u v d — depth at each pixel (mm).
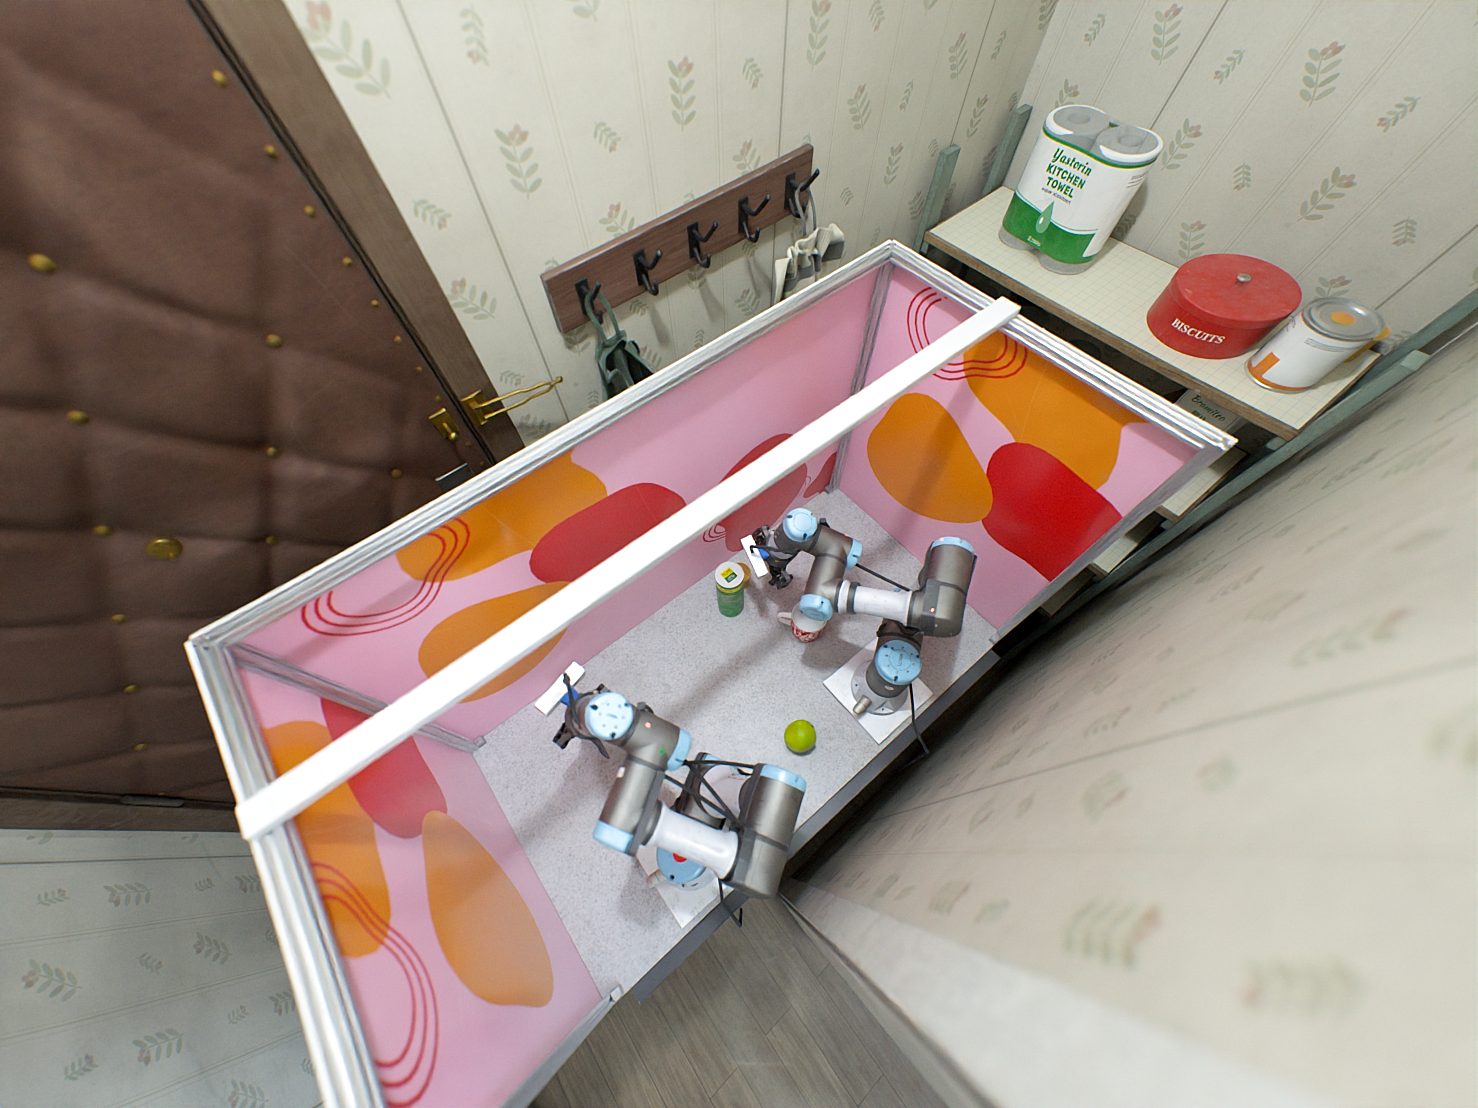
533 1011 787
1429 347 1061
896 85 1039
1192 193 1174
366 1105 445
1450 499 459
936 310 972
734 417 1029
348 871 620
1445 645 306
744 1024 1695
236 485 751
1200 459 760
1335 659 371
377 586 755
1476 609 314
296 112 560
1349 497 658
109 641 800
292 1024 1145
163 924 1050
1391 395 1012
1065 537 1032
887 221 1294
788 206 1039
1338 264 1082
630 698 1304
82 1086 822
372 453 848
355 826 683
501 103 666
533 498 833
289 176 593
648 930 1083
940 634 934
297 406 733
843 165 1086
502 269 795
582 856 1147
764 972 1753
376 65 582
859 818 1822
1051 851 446
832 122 999
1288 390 1049
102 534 708
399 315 751
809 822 1169
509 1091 638
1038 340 836
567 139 736
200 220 573
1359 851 235
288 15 520
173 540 757
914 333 1039
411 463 910
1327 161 1026
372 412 808
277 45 527
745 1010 1710
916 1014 365
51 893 936
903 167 1203
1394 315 1069
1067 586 1818
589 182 791
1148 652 728
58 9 454
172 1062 933
